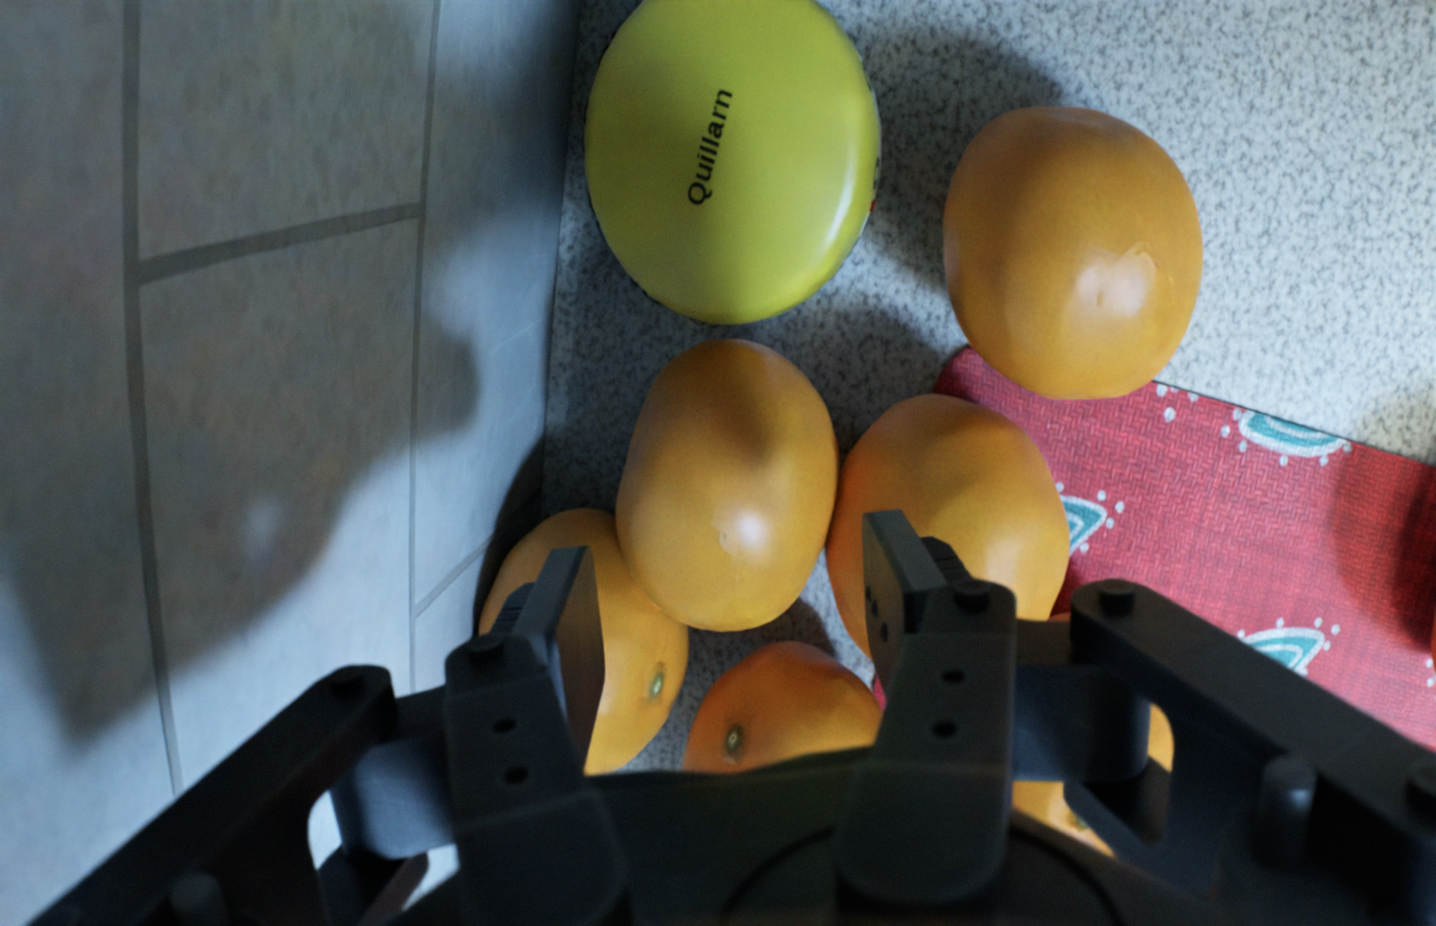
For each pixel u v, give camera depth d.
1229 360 0.208
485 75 0.182
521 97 0.201
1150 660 0.090
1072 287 0.160
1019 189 0.163
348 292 0.148
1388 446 0.202
